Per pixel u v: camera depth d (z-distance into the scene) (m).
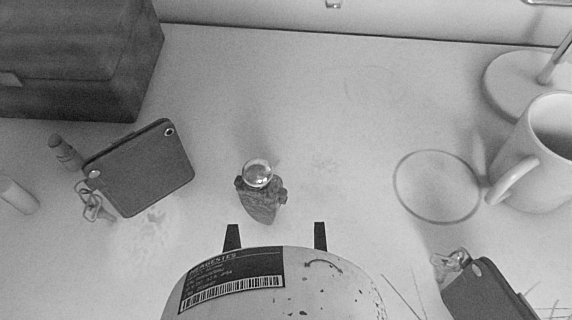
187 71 0.525
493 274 0.273
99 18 0.432
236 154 0.456
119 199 0.384
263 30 0.561
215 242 0.402
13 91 0.447
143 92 0.498
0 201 0.435
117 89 0.435
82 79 0.421
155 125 0.354
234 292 0.117
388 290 0.372
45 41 0.416
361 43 0.541
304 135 0.466
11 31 0.426
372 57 0.527
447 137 0.458
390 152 0.450
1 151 0.469
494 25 0.527
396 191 0.424
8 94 0.453
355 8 0.534
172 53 0.544
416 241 0.395
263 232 0.406
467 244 0.392
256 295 0.116
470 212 0.409
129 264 0.393
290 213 0.415
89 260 0.397
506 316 0.274
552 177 0.347
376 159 0.446
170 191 0.428
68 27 0.426
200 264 0.135
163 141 0.366
